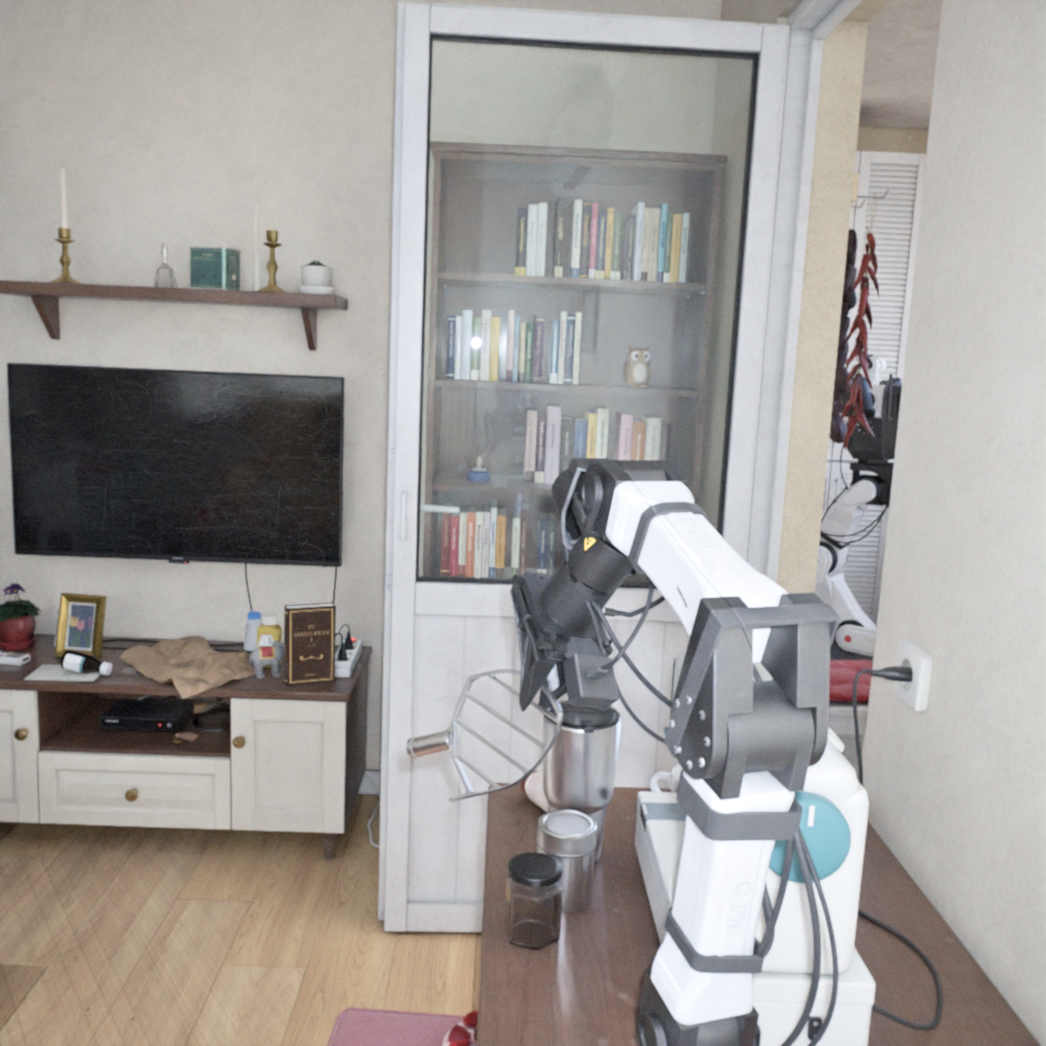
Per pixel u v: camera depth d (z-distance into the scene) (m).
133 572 3.017
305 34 2.771
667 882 1.066
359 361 2.920
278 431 2.859
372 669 3.075
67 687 2.577
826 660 0.675
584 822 1.178
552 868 1.086
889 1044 0.951
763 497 2.305
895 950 1.105
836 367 2.525
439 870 2.378
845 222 2.241
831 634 0.679
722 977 0.723
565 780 1.224
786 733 0.668
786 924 0.898
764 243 2.154
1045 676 1.011
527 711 2.322
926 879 1.265
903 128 5.000
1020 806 1.048
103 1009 2.080
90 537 2.904
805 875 0.684
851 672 2.985
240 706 2.602
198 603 3.035
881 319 4.747
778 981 0.906
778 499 2.284
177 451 2.865
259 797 2.652
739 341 2.187
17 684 2.575
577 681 0.885
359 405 2.941
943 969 1.074
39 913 2.413
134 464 2.870
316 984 2.191
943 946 1.117
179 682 2.573
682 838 1.164
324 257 2.870
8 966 2.208
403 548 2.228
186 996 2.133
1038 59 1.072
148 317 2.893
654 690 0.866
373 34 2.773
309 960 2.276
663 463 0.865
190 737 2.716
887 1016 0.954
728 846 0.687
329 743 2.621
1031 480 1.052
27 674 2.630
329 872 2.657
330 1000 2.139
